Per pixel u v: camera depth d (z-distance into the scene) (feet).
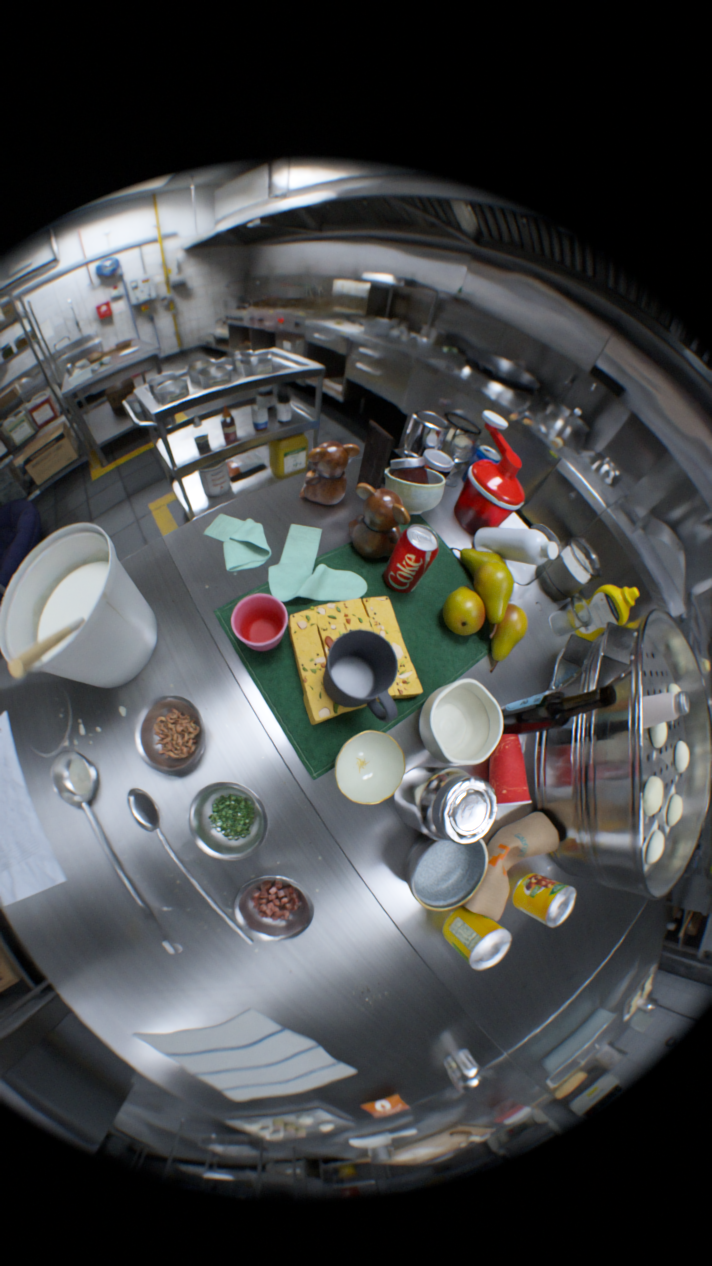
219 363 2.672
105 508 5.000
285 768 1.370
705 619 2.008
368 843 1.290
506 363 2.718
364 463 1.586
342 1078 0.765
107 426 5.012
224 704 1.434
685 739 0.956
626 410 1.532
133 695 1.427
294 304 3.835
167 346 7.186
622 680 0.853
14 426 2.812
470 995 0.993
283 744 1.397
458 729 1.394
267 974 1.076
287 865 1.253
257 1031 0.929
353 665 1.376
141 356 3.247
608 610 1.275
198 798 1.189
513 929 1.125
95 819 1.250
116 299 3.276
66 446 4.402
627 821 0.658
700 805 0.624
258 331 5.364
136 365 3.561
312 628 1.438
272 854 1.265
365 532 1.467
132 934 1.086
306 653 1.406
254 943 1.130
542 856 1.250
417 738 1.422
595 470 2.485
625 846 0.645
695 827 0.584
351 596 1.576
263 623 1.502
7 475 3.686
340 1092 0.691
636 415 1.405
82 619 1.112
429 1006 0.989
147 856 1.224
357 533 1.520
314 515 1.743
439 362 3.152
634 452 2.009
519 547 1.270
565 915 0.856
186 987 1.010
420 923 1.171
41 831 1.191
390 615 1.471
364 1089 0.698
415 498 1.528
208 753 1.373
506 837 1.181
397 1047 0.874
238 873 1.232
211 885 1.208
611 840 0.735
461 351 3.562
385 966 1.098
